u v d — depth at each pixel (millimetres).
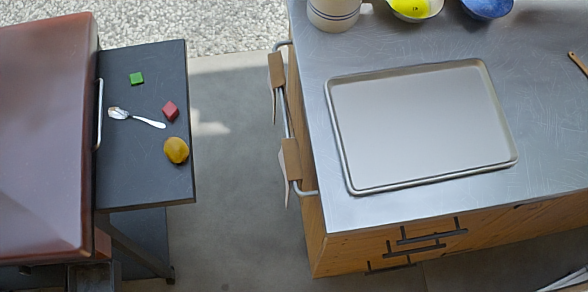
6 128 942
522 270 1815
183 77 1110
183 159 1008
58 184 897
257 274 1790
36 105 965
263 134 2016
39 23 1052
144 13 2249
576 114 1077
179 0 2288
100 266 1086
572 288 1255
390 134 1039
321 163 1010
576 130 1060
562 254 1842
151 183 1007
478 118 1061
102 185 1001
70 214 874
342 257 1346
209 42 2188
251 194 1913
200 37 2201
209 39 2198
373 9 1173
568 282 1650
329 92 1071
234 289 1765
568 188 1002
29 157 917
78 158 920
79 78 994
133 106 1077
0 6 2263
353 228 958
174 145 996
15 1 2277
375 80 1091
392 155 1020
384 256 1193
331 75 1094
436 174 1006
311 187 1298
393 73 1091
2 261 846
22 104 965
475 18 1147
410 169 1009
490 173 1011
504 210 1134
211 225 1859
